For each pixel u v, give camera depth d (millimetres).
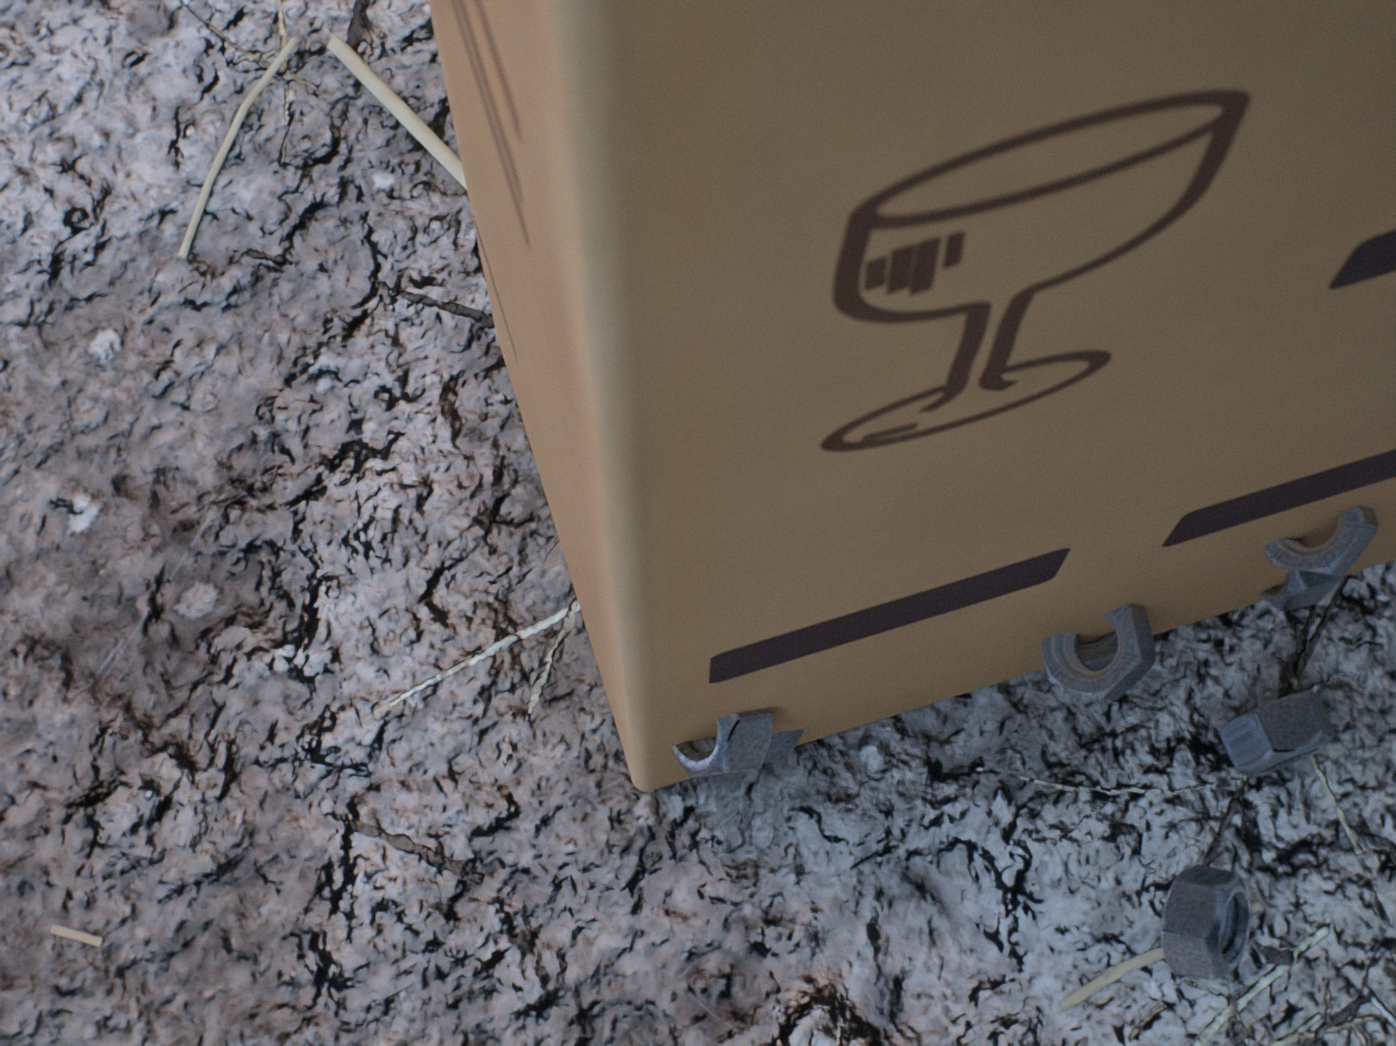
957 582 375
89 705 473
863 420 277
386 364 495
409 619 479
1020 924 463
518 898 463
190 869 464
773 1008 458
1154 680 477
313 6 518
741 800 469
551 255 247
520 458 489
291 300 498
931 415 284
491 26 235
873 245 225
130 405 491
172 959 459
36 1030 455
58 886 463
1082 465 329
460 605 480
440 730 473
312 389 493
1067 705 475
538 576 482
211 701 474
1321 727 456
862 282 234
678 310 226
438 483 487
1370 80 225
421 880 464
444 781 470
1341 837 468
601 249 207
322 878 464
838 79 189
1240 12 201
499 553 483
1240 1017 458
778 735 450
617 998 458
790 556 327
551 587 481
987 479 321
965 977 460
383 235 503
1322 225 262
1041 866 466
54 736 471
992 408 289
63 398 492
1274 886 466
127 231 503
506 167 280
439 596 480
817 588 349
